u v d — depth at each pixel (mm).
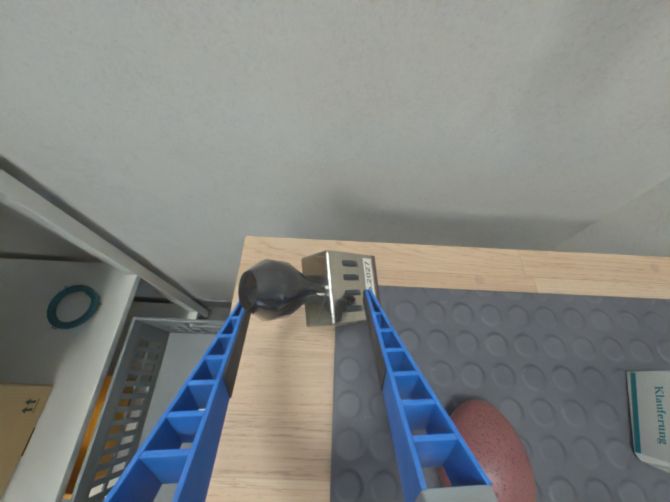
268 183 430
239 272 281
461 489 80
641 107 296
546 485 213
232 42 254
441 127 328
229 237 593
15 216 547
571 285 289
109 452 561
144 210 511
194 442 91
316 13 232
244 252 291
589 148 347
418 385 116
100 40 257
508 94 289
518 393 240
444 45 250
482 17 230
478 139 341
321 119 324
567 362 252
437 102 300
